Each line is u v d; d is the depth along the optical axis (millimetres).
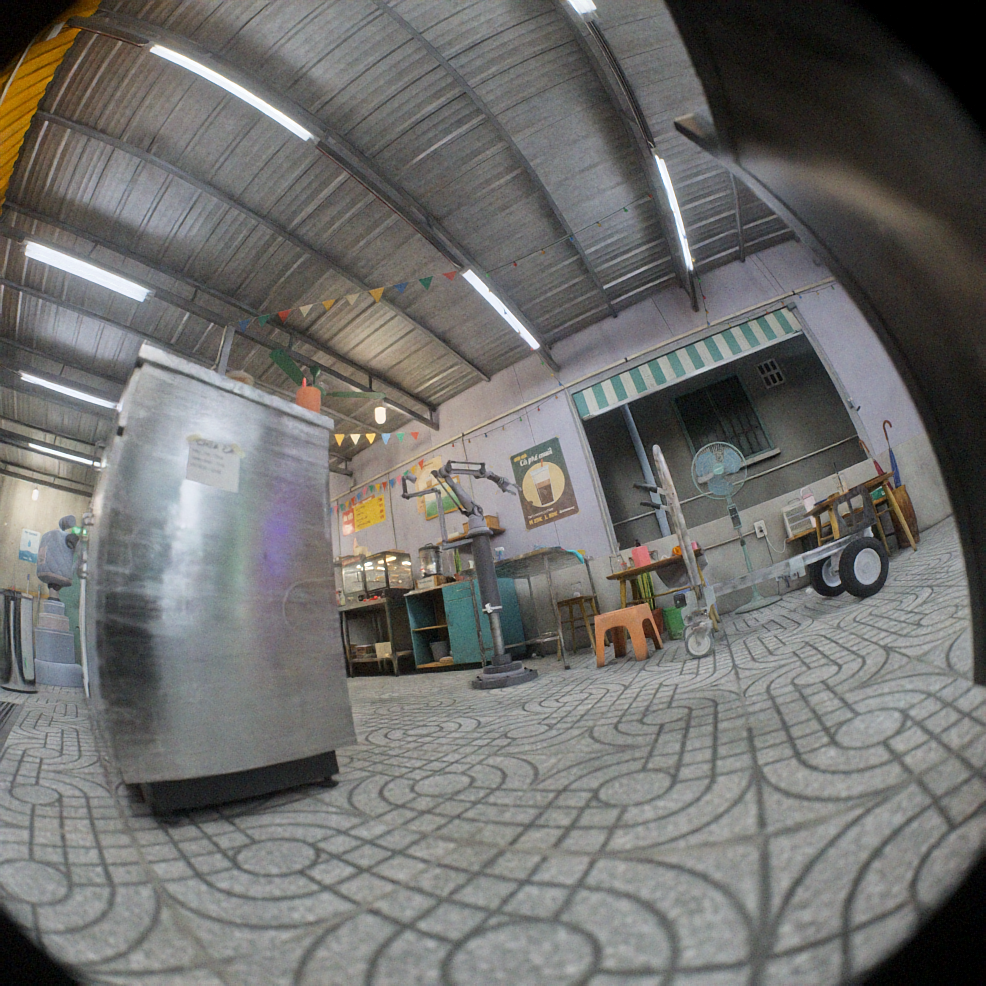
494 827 450
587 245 2751
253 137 1415
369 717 1509
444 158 1909
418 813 530
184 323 2541
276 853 356
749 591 2463
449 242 2586
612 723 874
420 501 4494
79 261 1324
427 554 3943
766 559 2433
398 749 972
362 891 286
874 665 460
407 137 1720
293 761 629
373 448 5168
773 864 168
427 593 3809
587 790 520
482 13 939
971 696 134
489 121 1683
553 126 1735
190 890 203
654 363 3270
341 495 5328
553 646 3281
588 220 2508
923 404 189
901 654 413
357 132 1611
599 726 879
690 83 1271
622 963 124
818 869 121
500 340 3761
